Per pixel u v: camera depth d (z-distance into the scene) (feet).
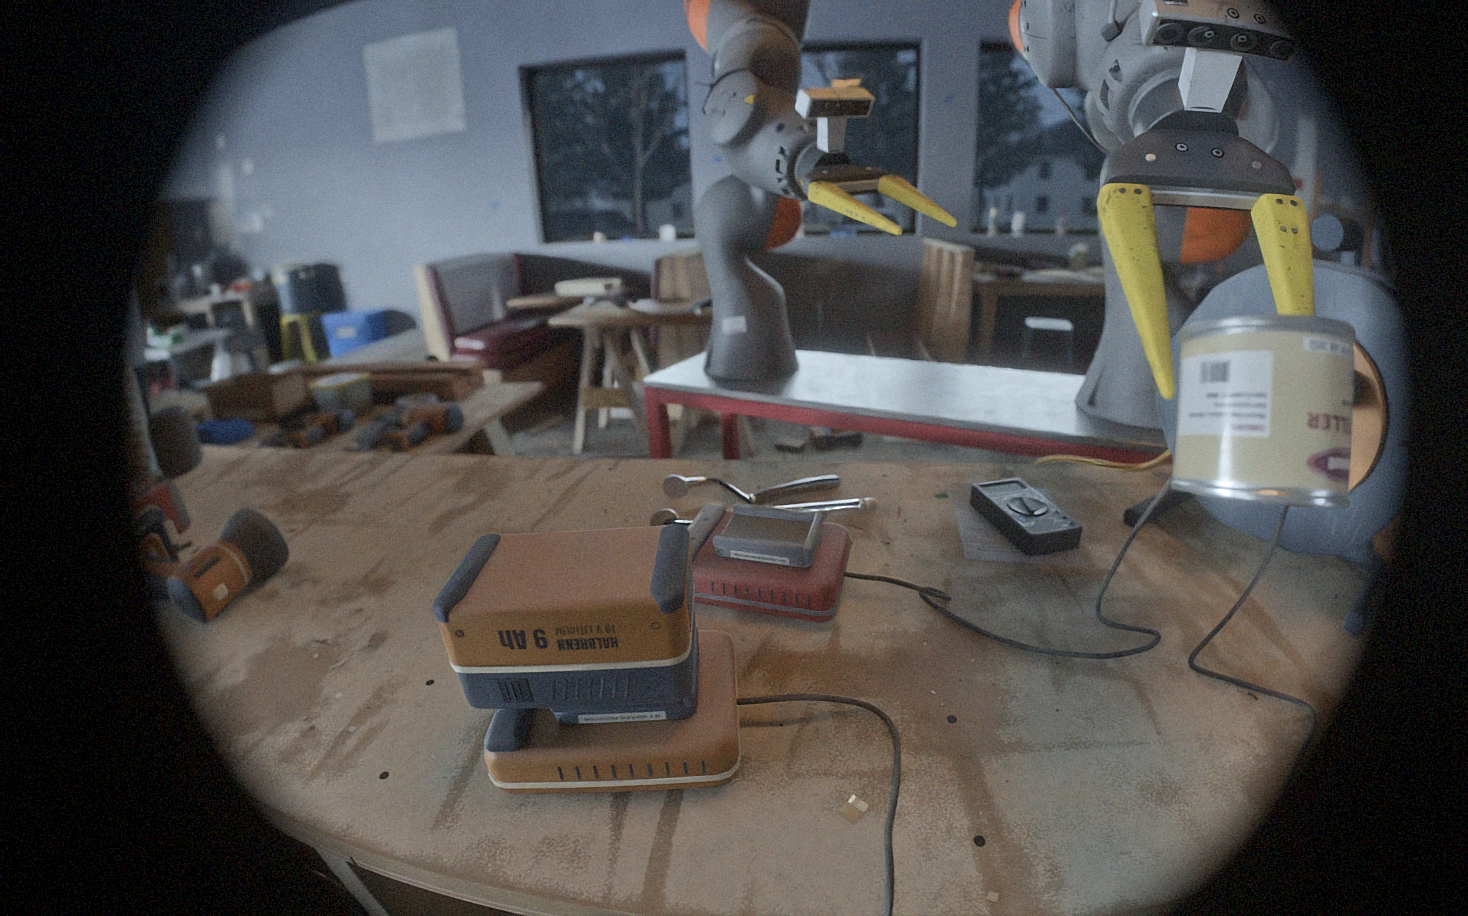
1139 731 1.208
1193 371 0.746
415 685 1.408
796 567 1.667
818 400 3.680
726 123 2.314
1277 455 0.632
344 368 6.045
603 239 15.393
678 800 1.123
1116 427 3.090
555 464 2.754
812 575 1.628
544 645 1.029
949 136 13.562
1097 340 14.159
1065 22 1.202
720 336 4.217
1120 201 0.979
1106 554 1.898
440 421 4.822
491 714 1.330
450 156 14.794
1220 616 1.547
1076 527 1.916
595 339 9.865
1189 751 1.134
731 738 1.122
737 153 2.396
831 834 1.044
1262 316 0.653
